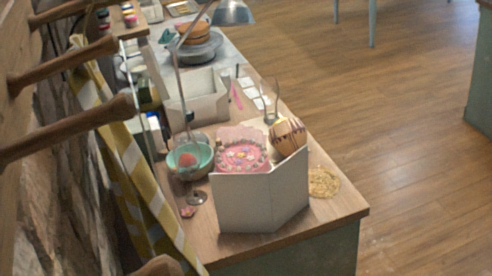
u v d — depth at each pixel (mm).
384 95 3488
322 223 1245
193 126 1686
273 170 1127
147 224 761
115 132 669
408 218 2416
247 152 1334
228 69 2074
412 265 2151
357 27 4649
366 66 3910
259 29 4826
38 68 399
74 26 876
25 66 485
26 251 423
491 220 2314
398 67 3848
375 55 4074
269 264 1257
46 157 635
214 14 1236
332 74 3841
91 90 597
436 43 4198
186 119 1542
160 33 2551
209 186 1419
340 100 3485
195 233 1259
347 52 4171
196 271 854
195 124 1684
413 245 2256
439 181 2626
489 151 2798
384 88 3575
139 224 700
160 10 2661
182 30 2082
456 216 2378
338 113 3339
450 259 2145
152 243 777
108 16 1423
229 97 1818
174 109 1623
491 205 2405
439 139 2962
